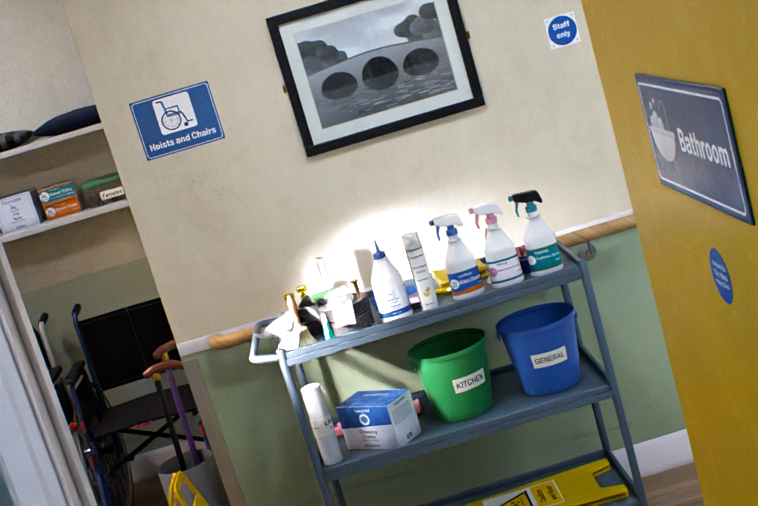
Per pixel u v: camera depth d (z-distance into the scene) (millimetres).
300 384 3939
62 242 5452
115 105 3852
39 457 1965
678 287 1803
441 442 3546
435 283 3828
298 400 3490
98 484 4770
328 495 3553
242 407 4078
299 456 4126
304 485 4147
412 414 3642
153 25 3812
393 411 3572
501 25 3885
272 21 3813
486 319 4074
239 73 3859
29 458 1958
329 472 3541
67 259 5469
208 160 3907
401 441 3589
